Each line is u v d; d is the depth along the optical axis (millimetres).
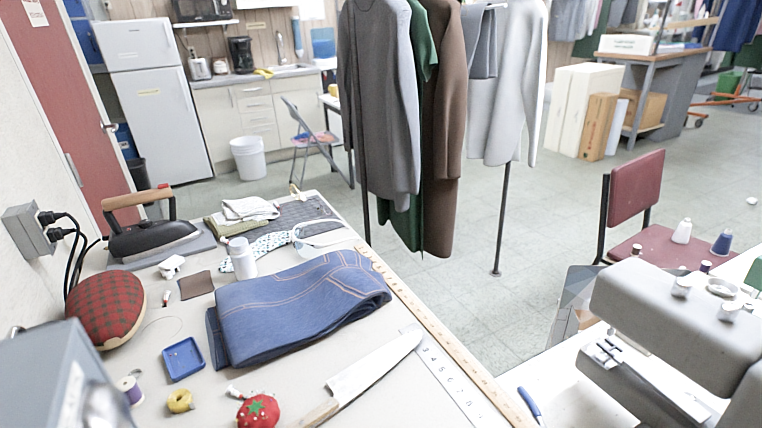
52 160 1122
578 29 5301
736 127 4434
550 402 775
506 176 2043
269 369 710
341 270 845
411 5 1276
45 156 1078
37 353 327
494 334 1941
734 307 531
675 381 800
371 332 775
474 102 1848
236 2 3689
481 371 675
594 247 2542
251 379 693
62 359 320
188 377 704
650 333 596
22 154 936
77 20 3225
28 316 749
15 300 721
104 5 3462
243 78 3699
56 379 302
